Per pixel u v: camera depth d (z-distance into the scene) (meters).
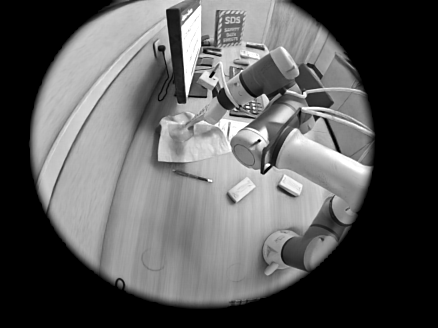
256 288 0.300
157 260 0.350
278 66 0.205
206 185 0.482
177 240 0.387
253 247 0.375
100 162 0.384
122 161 0.511
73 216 0.263
